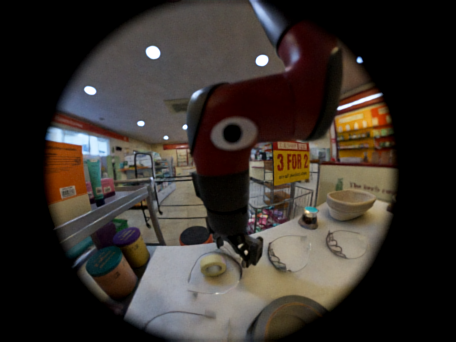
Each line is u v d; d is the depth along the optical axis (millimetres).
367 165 566
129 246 247
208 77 1690
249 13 444
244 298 99
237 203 124
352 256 90
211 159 109
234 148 91
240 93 78
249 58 1189
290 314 55
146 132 4376
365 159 1069
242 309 80
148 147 6683
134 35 482
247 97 77
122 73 975
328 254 129
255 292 107
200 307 85
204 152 109
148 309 65
